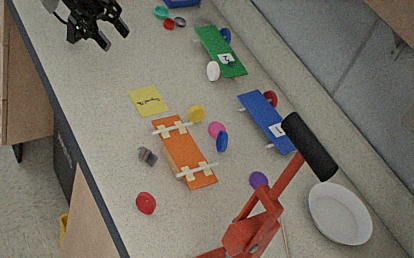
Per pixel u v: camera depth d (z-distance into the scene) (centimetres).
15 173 186.7
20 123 175.2
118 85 113.6
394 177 101.6
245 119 115.5
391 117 102.8
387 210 103.5
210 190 100.9
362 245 100.4
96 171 97.9
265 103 115.9
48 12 124.1
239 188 102.8
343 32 109.2
